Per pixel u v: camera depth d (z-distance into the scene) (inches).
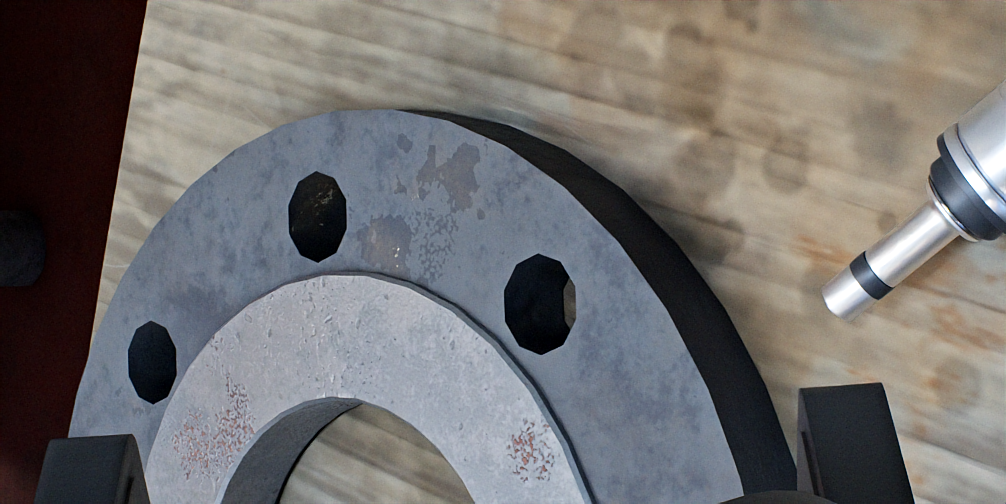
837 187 13.81
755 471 13.73
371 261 15.96
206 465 17.19
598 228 14.42
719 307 14.43
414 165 15.64
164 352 18.34
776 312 14.15
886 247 12.68
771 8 14.18
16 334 34.22
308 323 16.33
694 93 14.63
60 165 33.37
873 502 3.77
